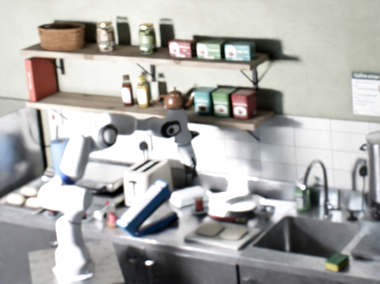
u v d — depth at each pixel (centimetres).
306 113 481.8
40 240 499.6
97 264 437.1
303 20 471.8
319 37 469.5
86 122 549.4
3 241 513.2
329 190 482.1
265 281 436.3
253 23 485.6
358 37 459.6
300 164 488.4
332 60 468.7
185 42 488.4
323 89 474.4
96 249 452.6
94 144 443.3
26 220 498.6
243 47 472.3
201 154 516.6
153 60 491.0
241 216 481.4
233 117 483.8
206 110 489.0
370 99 462.1
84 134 450.0
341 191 478.9
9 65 571.4
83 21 537.5
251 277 439.6
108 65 535.5
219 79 502.3
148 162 517.7
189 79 511.4
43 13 550.3
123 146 541.3
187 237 458.7
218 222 472.7
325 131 477.6
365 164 469.3
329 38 467.1
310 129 481.4
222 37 496.1
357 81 463.4
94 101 530.5
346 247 438.2
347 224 463.7
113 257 443.0
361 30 458.1
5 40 568.8
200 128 513.4
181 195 499.5
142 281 470.5
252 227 467.7
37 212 503.1
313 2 467.1
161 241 460.2
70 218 425.7
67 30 519.3
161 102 518.7
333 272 415.8
